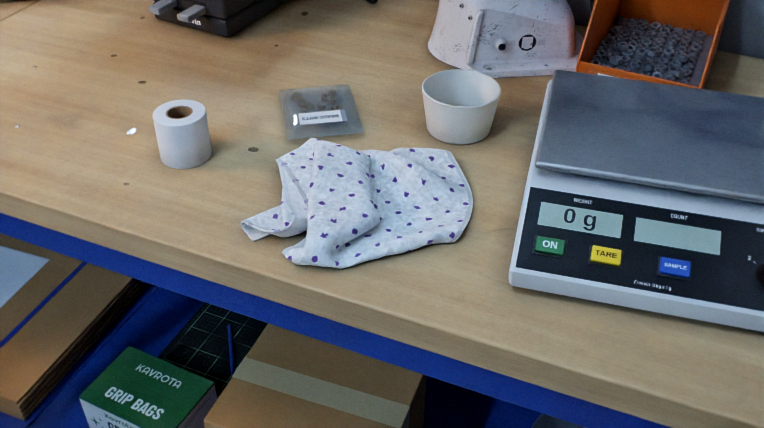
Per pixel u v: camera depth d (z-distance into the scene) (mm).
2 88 1024
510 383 728
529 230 729
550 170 769
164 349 1639
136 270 865
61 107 986
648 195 738
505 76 1053
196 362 1612
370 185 823
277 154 905
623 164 748
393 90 1025
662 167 744
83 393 1423
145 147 915
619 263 699
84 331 1611
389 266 754
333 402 1288
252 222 786
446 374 756
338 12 1218
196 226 800
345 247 770
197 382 1447
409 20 1197
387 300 718
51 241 901
